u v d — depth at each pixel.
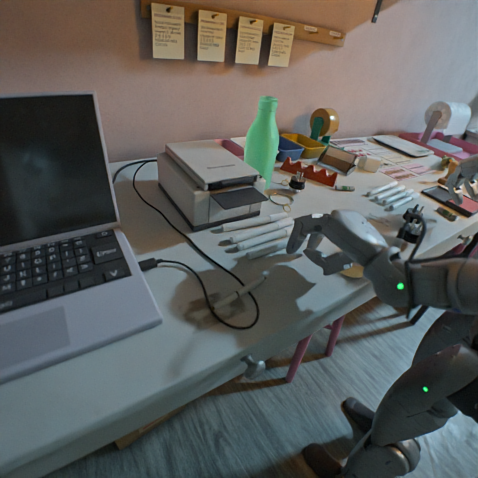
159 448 0.841
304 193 0.683
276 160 0.841
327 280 0.444
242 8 0.668
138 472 0.784
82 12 0.517
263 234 0.525
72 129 0.381
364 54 0.960
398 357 1.197
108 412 0.259
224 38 0.664
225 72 0.742
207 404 0.967
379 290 0.347
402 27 0.980
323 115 0.900
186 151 0.551
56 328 0.304
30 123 0.352
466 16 1.139
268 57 0.781
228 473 0.809
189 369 0.304
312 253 0.437
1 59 0.492
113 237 0.443
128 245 0.433
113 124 0.669
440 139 1.472
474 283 0.255
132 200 0.571
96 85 0.603
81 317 0.321
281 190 0.682
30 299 0.328
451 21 1.105
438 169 0.980
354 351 1.203
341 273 0.457
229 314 0.371
